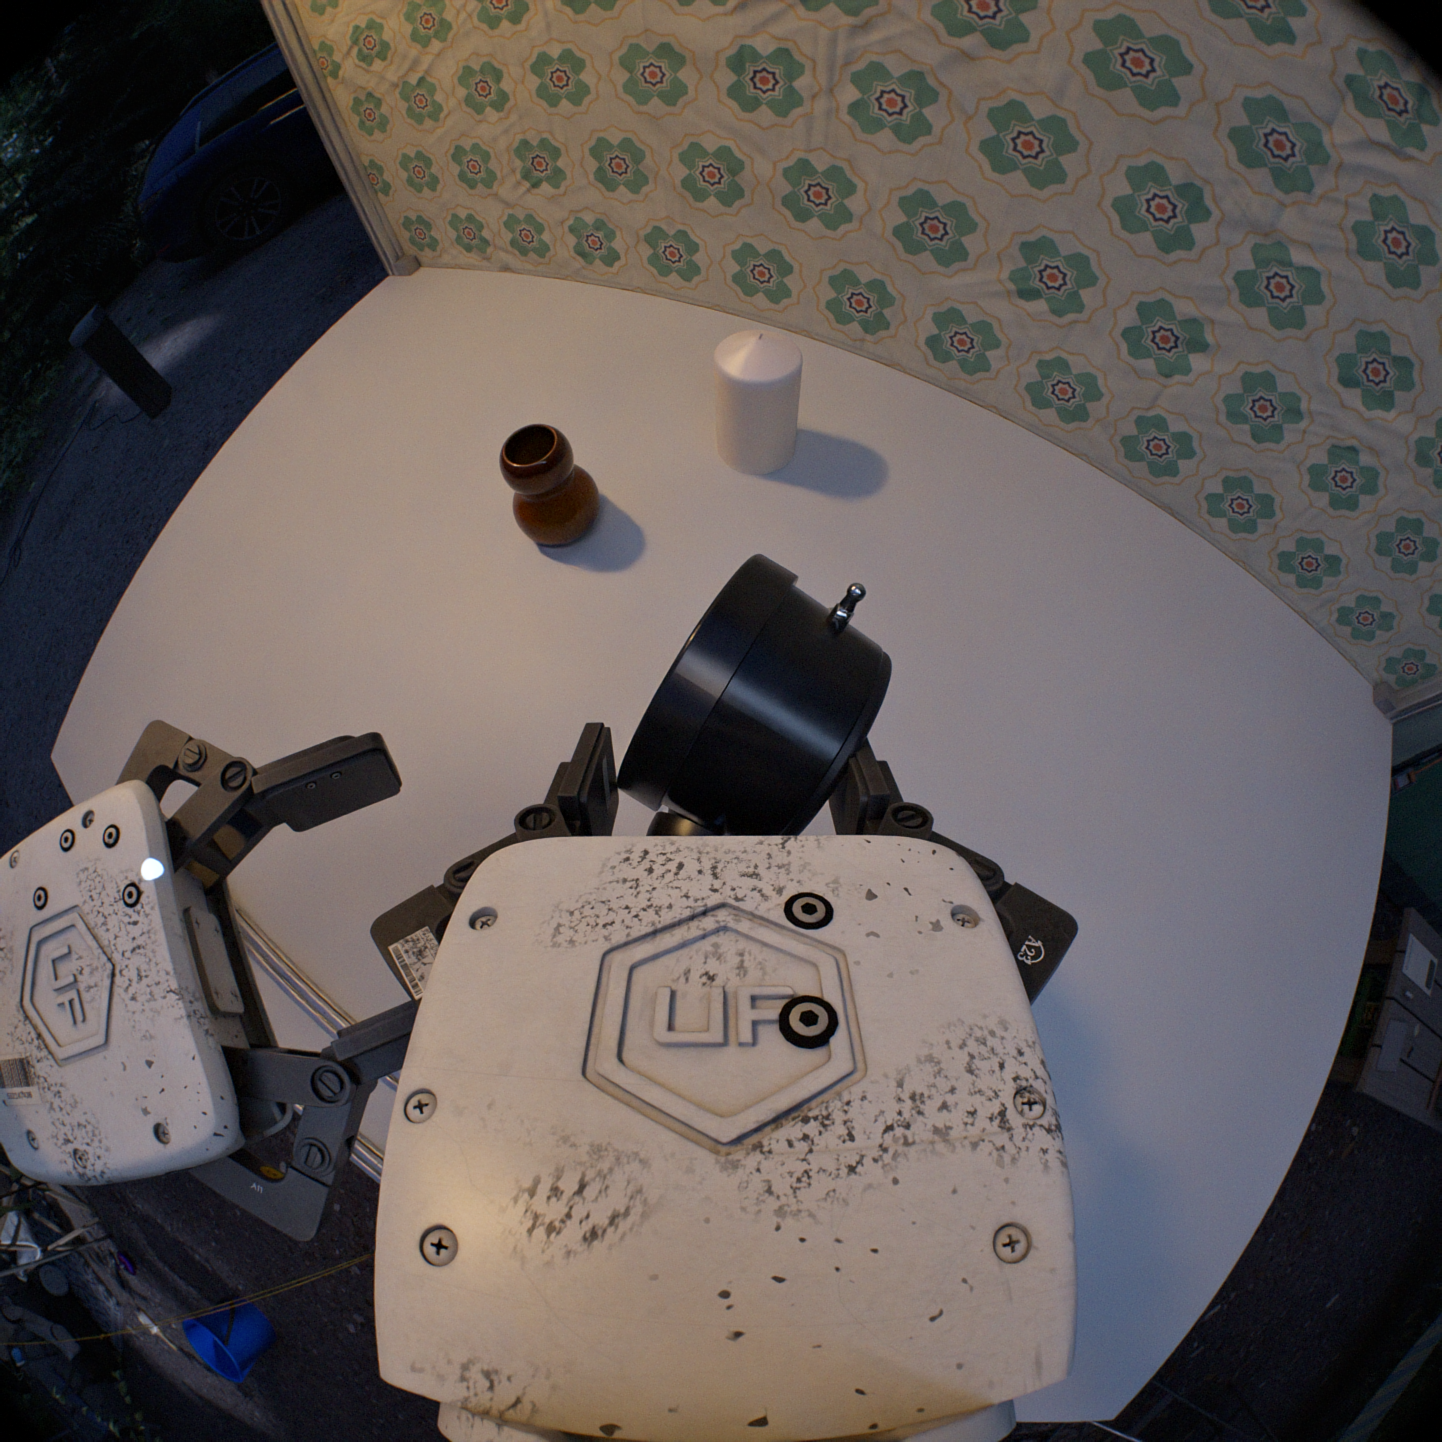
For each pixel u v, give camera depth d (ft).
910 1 0.546
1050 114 0.705
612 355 1.857
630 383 1.811
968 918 0.305
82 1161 0.182
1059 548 1.610
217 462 1.883
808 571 1.598
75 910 0.267
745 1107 0.211
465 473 1.737
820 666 0.519
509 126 1.258
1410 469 0.775
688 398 1.781
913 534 1.624
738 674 0.503
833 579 1.590
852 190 1.208
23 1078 0.178
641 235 1.668
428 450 1.777
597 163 1.380
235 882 1.415
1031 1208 0.164
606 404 1.788
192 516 1.808
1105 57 0.468
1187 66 0.358
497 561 1.640
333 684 1.563
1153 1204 1.100
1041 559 1.600
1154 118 0.551
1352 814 1.354
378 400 1.876
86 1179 0.181
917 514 1.642
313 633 1.611
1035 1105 0.205
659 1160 0.188
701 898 0.311
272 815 0.447
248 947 1.302
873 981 0.263
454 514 1.694
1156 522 1.640
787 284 1.664
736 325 1.883
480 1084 0.215
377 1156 1.193
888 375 1.800
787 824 0.539
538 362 1.867
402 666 1.567
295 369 2.007
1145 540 1.620
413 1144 0.189
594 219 1.648
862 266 1.464
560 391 1.816
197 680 1.596
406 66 0.949
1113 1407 0.841
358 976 1.349
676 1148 0.192
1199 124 0.487
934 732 1.476
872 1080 0.218
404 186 1.619
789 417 1.488
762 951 0.284
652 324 1.899
